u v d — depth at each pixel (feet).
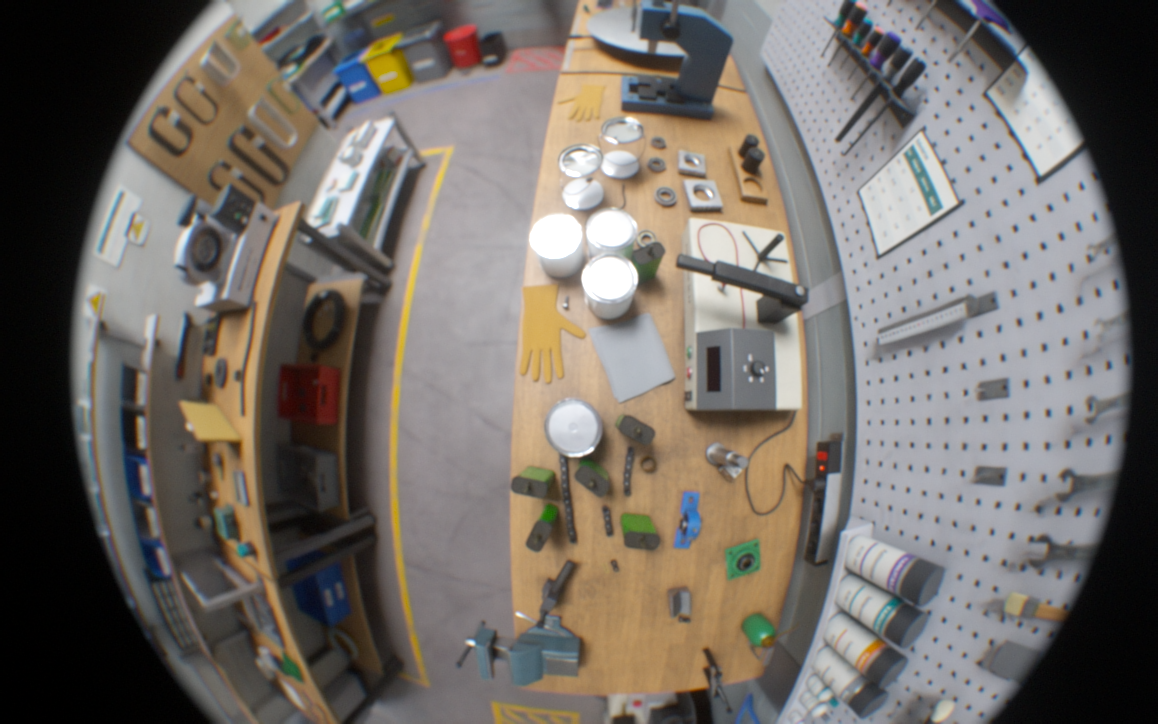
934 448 1.004
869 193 1.420
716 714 2.461
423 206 5.929
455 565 4.852
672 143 2.793
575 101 2.877
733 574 2.173
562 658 1.792
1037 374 0.408
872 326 1.565
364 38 4.775
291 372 4.302
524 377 2.429
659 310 2.514
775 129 2.600
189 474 1.845
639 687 1.992
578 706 4.306
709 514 2.275
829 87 1.469
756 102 2.861
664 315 2.508
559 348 2.448
